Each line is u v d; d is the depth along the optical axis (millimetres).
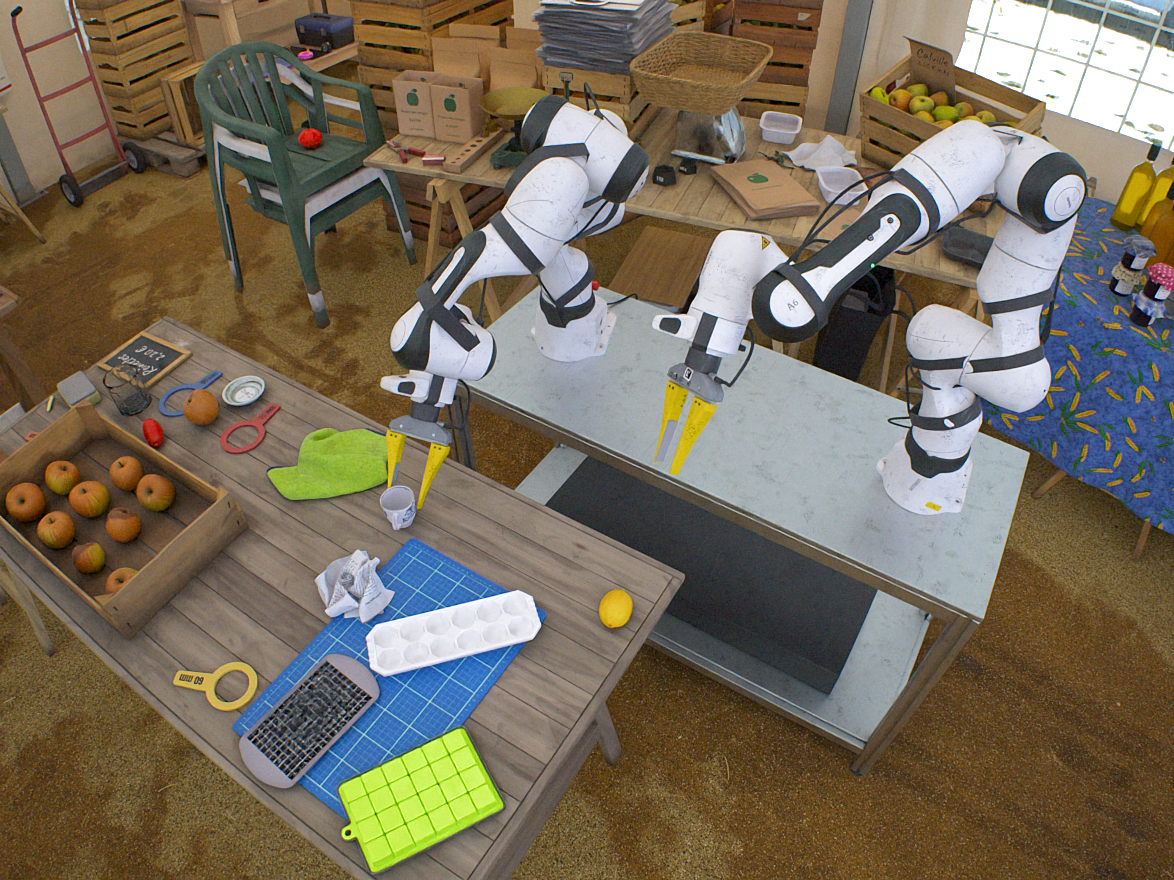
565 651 1228
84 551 1260
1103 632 2099
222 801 1747
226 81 2715
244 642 1223
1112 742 1858
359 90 2797
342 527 1395
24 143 3845
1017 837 1699
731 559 1982
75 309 3182
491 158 2390
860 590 1916
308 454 1466
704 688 1997
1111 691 1964
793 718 1815
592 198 1382
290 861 1658
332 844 1005
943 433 1299
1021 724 1908
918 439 1354
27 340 3029
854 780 1818
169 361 1718
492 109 2305
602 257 3435
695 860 1688
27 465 1406
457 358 1249
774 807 1774
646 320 1835
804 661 1787
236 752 1090
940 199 961
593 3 2202
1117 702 1940
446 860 996
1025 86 3271
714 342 1078
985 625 2125
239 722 1121
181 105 3850
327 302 3185
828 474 1495
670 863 1684
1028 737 1881
